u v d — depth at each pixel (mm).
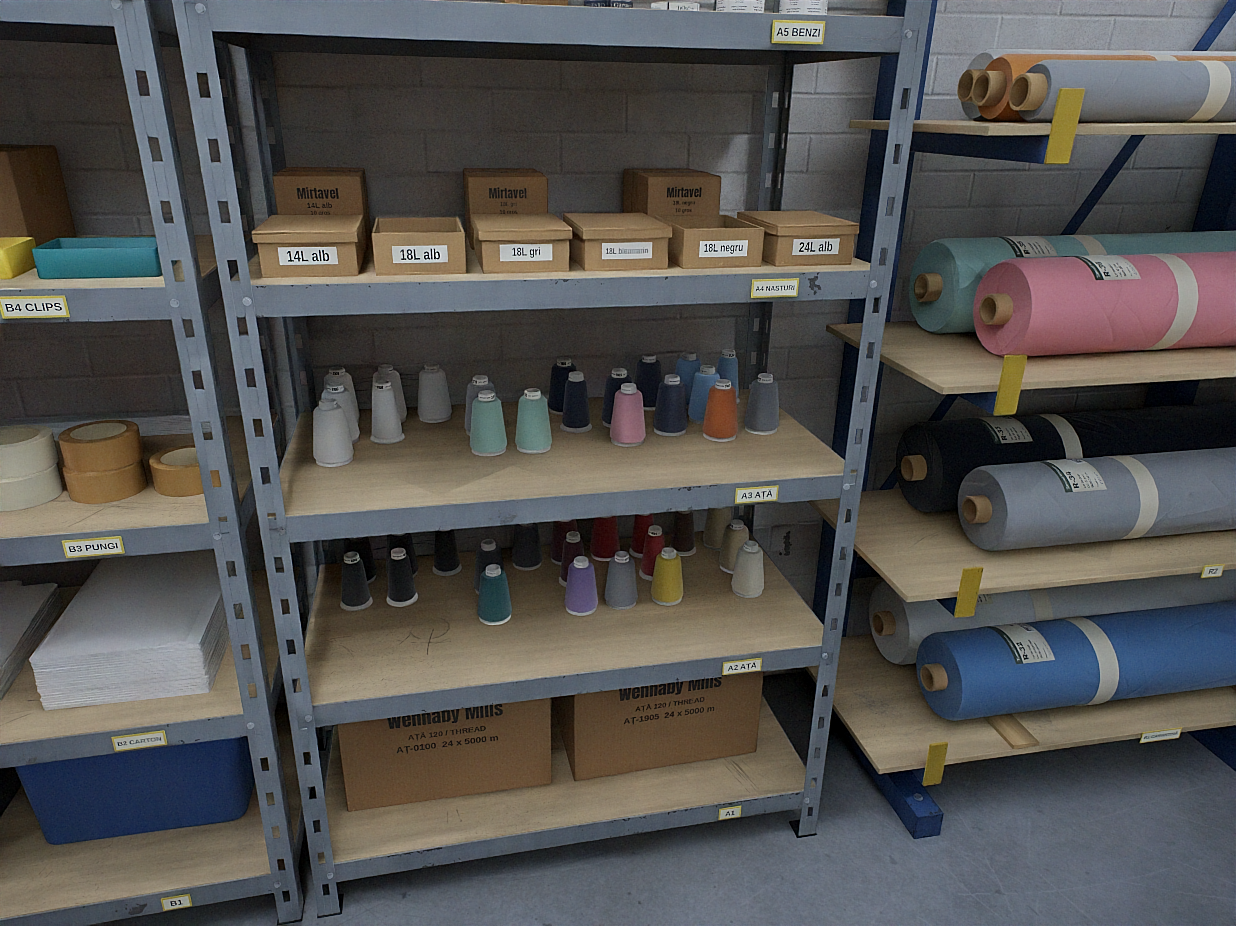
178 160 1125
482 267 1287
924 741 1818
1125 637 1868
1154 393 2157
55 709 1435
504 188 1460
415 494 1393
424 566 1882
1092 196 1928
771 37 1199
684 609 1736
